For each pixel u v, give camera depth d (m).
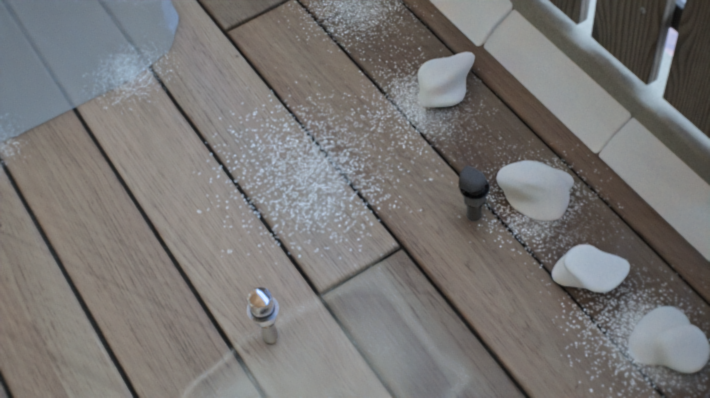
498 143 1.385
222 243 1.326
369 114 1.432
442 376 1.195
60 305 1.291
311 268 1.294
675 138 1.284
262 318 1.175
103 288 1.302
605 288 1.210
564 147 1.373
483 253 1.287
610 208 1.320
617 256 1.270
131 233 1.348
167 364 1.232
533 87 1.431
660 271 1.253
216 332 1.253
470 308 1.243
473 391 1.181
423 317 1.241
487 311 1.239
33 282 1.314
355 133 1.415
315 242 1.316
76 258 1.331
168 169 1.403
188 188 1.382
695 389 1.161
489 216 1.318
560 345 1.206
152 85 1.496
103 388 1.219
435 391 1.185
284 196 1.362
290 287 1.280
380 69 1.480
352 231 1.321
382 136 1.408
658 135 1.314
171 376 1.222
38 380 1.232
